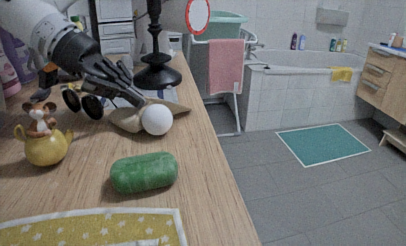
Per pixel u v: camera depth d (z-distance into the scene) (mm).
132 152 339
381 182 1508
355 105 2248
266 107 1978
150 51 698
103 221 224
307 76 1922
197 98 514
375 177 1556
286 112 2059
